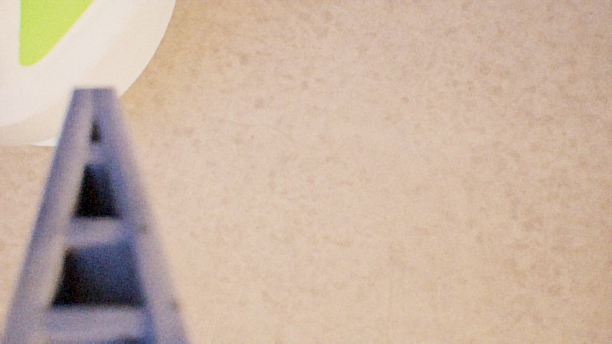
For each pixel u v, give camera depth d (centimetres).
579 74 41.3
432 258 38.9
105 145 14.9
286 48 41.0
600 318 38.6
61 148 14.9
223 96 40.3
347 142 40.0
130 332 12.4
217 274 38.4
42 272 13.1
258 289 38.3
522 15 41.9
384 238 39.1
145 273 13.1
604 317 38.7
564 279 39.0
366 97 40.6
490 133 40.4
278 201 39.3
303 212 39.2
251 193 39.3
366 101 40.5
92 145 14.9
